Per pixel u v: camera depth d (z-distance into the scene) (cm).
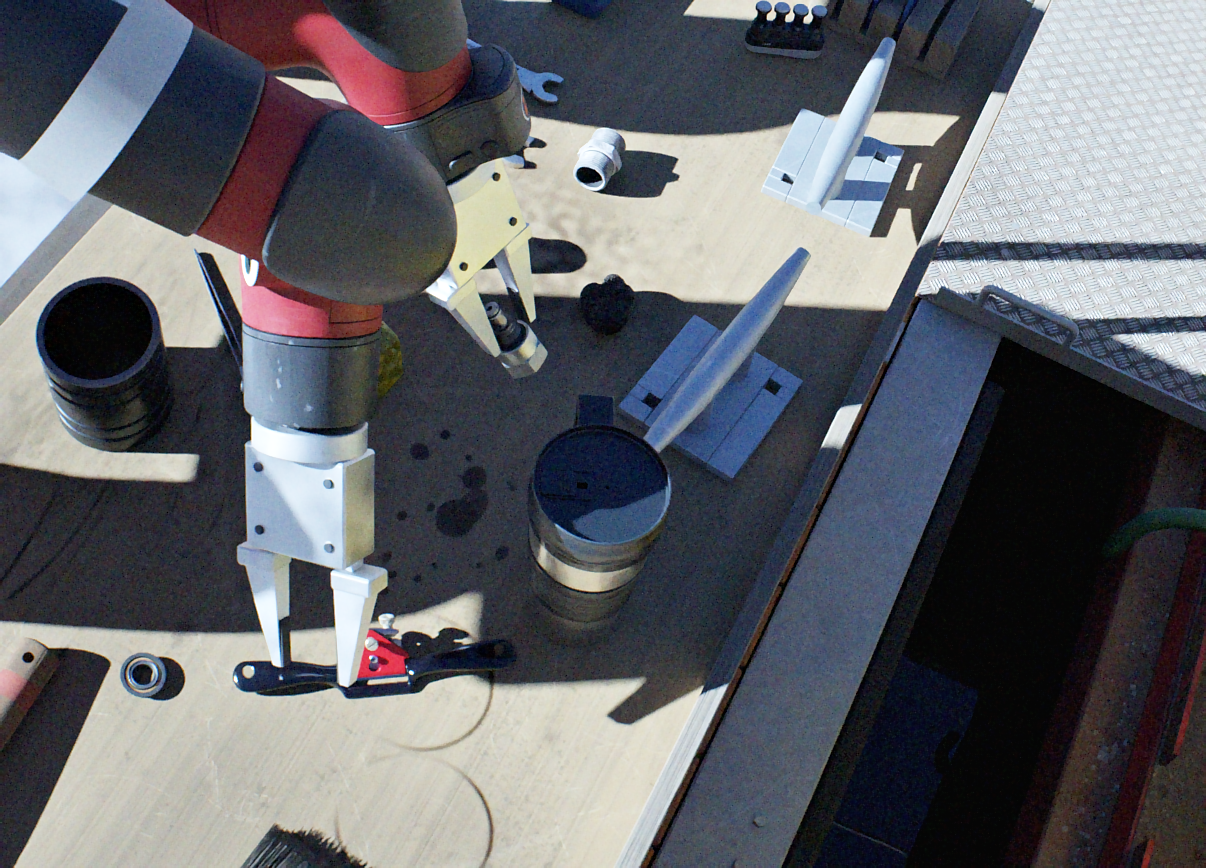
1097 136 278.7
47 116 51.7
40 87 51.1
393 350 106.5
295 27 78.0
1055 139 274.5
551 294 119.3
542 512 85.1
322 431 75.5
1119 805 194.3
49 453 94.5
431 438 106.8
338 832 83.9
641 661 99.7
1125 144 279.6
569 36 140.7
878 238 134.4
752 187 134.2
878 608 197.5
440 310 114.9
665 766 89.9
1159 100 292.2
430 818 86.8
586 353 116.5
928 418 222.6
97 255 107.3
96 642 86.6
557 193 126.9
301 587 95.0
